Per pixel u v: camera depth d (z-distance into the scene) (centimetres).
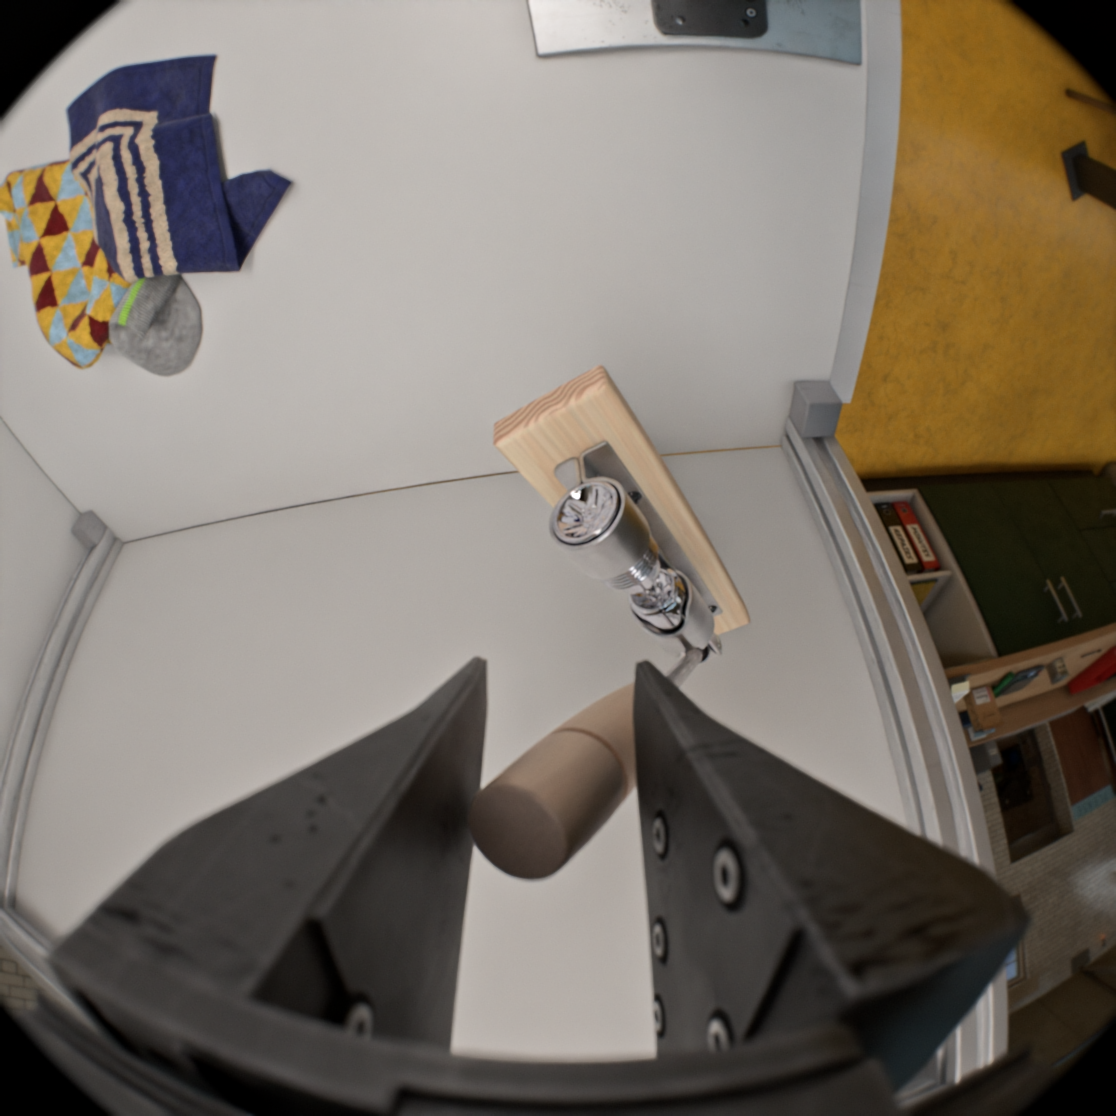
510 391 42.5
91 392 36.2
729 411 44.2
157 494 49.5
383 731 6.2
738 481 45.3
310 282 32.5
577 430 17.5
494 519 46.7
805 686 32.7
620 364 40.4
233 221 26.3
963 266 99.9
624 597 39.5
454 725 7.1
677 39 18.5
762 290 34.3
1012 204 79.1
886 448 160.5
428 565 44.5
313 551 48.0
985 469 165.4
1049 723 549.7
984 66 49.2
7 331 26.8
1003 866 450.5
